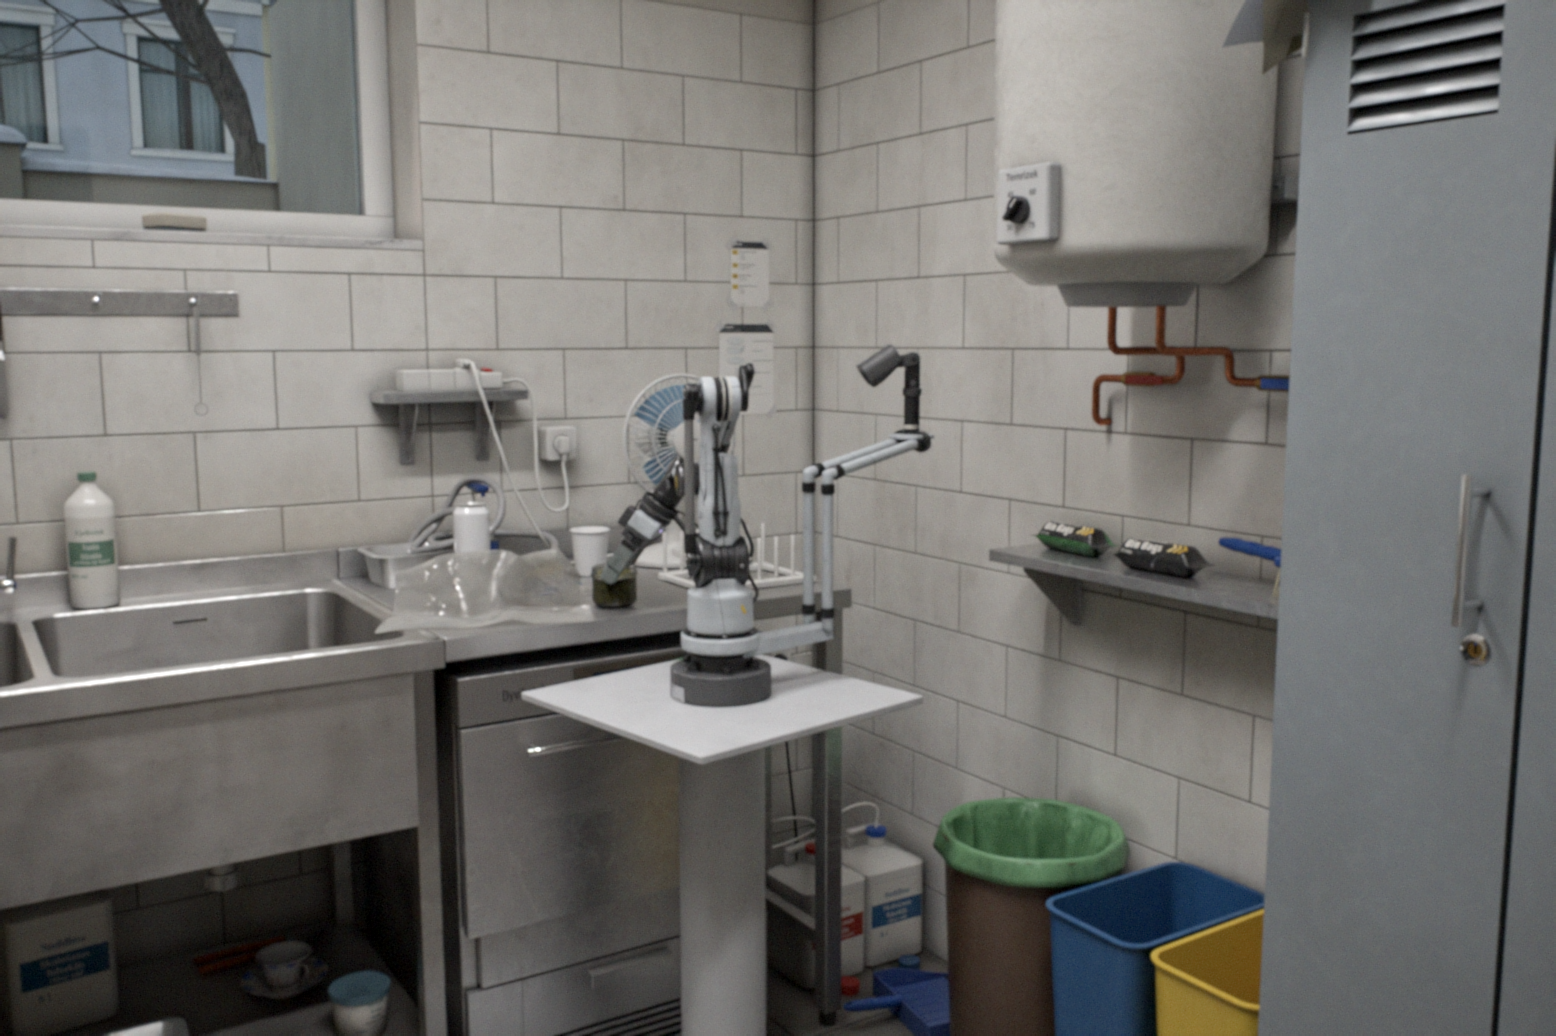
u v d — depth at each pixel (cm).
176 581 249.5
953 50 271.5
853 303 306.9
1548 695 136.3
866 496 308.1
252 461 255.7
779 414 318.6
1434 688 146.7
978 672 279.1
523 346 282.4
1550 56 131.6
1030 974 229.3
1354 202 150.6
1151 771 240.6
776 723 192.3
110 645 236.5
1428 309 144.1
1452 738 145.4
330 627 254.6
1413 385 146.2
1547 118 132.2
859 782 318.9
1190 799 233.4
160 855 193.6
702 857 205.3
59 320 235.7
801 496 324.6
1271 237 211.2
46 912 224.3
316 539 263.8
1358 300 151.0
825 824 261.5
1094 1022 209.7
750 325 311.5
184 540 250.8
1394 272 147.1
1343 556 155.0
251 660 197.5
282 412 257.7
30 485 236.1
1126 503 241.0
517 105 275.9
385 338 266.7
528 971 228.5
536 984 229.8
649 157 293.1
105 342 240.0
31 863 184.7
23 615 231.2
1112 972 205.0
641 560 277.5
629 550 230.0
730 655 203.2
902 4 284.1
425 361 271.5
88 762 187.1
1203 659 228.8
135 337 242.5
